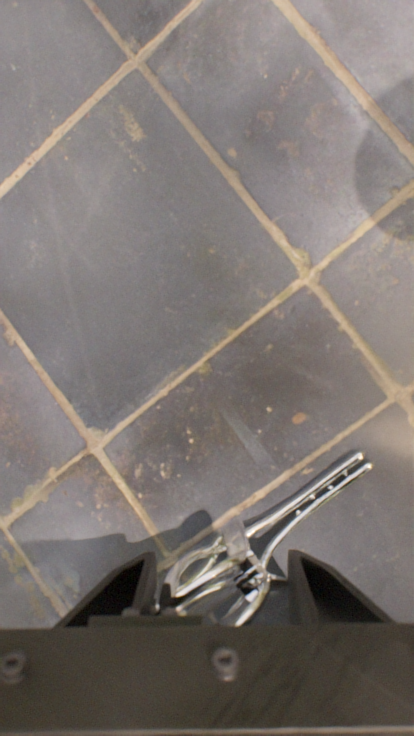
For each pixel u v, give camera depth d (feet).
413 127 0.648
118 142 0.733
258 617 0.710
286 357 0.691
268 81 0.685
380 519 0.672
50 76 0.752
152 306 0.730
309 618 0.474
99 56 0.735
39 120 0.758
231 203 0.701
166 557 0.737
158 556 0.739
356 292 0.669
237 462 0.710
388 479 0.668
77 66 0.743
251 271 0.698
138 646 0.371
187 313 0.719
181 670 0.356
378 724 0.325
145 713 0.333
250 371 0.702
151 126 0.722
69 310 0.757
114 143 0.734
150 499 0.739
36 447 0.776
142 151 0.726
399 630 0.376
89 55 0.738
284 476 0.697
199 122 0.707
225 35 0.696
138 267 0.732
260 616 0.710
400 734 0.324
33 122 0.760
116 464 0.749
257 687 0.345
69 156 0.750
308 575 0.588
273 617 0.706
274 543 0.668
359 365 0.671
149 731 0.324
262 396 0.700
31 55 0.758
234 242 0.702
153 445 0.736
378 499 0.671
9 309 0.778
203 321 0.714
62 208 0.755
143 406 0.737
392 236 0.658
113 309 0.742
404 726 0.323
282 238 0.688
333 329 0.677
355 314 0.670
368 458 0.672
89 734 0.325
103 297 0.745
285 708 0.334
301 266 0.683
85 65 0.740
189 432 0.724
